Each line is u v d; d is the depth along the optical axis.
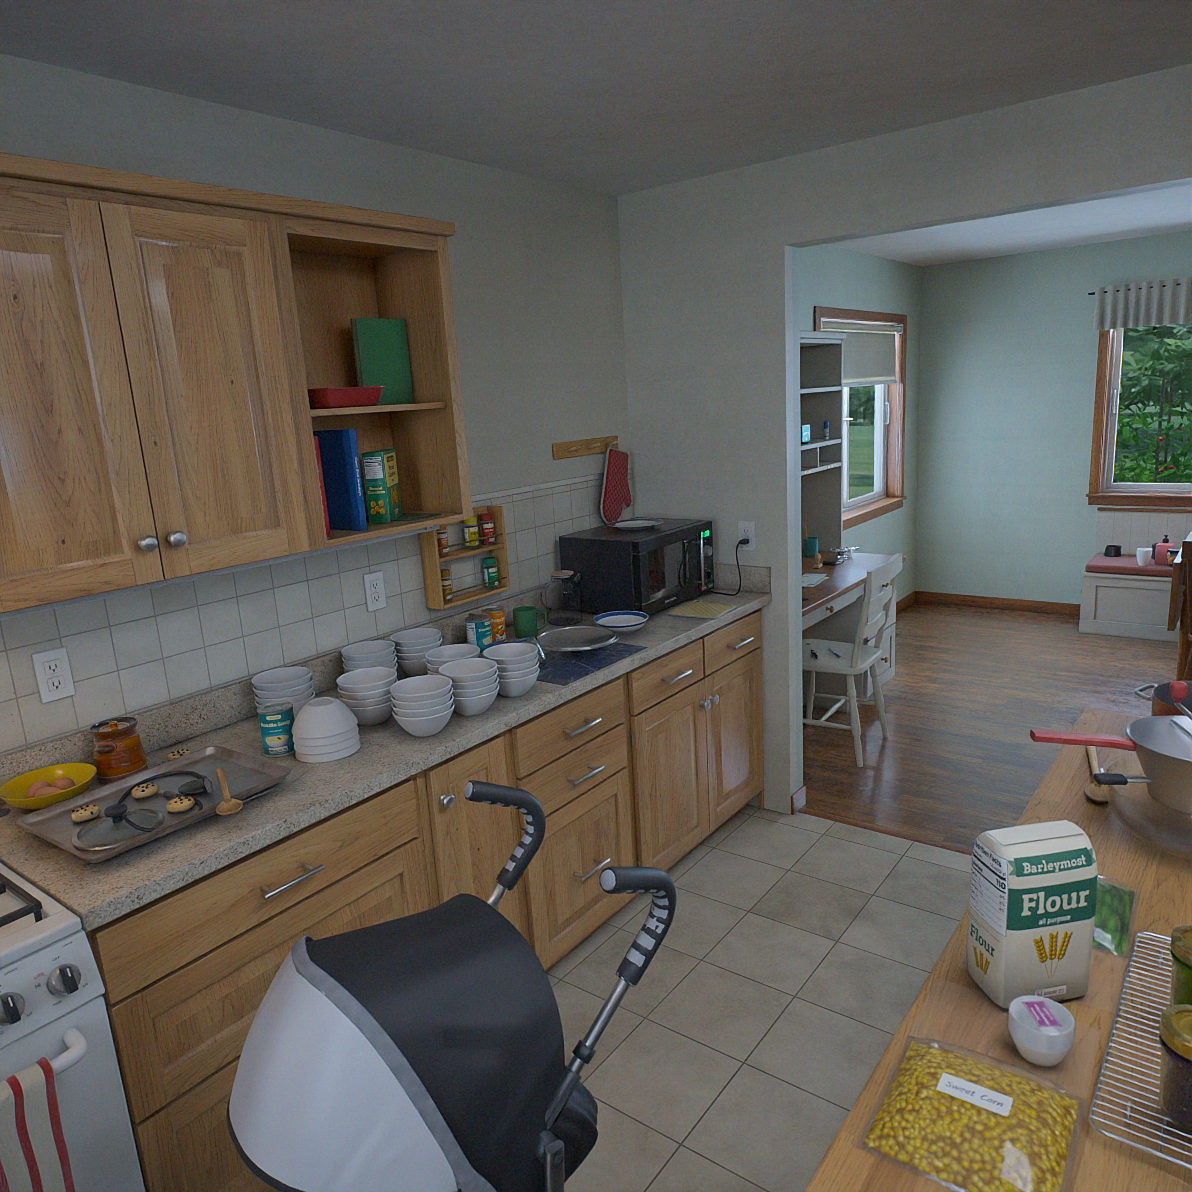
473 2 1.693
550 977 2.646
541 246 3.108
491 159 2.796
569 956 2.740
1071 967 1.091
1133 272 5.510
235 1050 1.736
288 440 2.020
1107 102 2.428
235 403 1.912
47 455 1.629
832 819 3.489
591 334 3.375
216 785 1.876
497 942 1.226
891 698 4.767
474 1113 1.114
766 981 2.568
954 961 1.196
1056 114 2.505
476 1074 1.120
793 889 3.026
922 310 6.312
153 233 1.742
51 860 1.635
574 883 2.586
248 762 1.972
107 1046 1.457
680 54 2.021
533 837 1.514
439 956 1.185
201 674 2.240
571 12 1.764
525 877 2.424
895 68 2.201
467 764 2.182
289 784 1.905
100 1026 1.445
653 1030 2.400
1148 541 5.755
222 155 2.170
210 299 1.847
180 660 2.193
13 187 1.564
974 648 5.539
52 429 1.632
